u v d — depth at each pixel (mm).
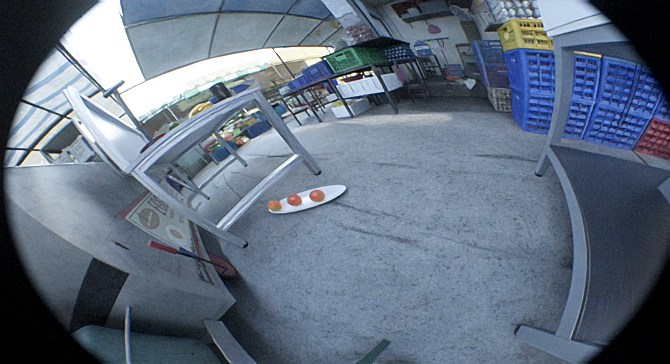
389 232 604
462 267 368
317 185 1028
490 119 971
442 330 198
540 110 477
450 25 1267
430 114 1382
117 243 125
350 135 1510
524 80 399
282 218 886
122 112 1015
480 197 549
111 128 252
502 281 250
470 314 209
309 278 529
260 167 1699
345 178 987
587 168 151
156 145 367
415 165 864
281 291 494
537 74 294
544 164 381
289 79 5566
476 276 316
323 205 863
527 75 349
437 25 1422
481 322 165
